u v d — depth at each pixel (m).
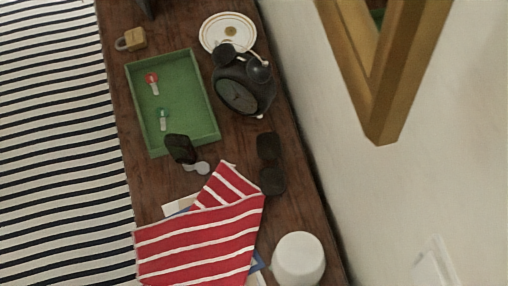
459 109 0.384
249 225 0.827
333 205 0.869
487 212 0.381
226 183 0.863
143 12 1.004
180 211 0.848
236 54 0.829
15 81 1.907
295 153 0.895
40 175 1.772
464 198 0.411
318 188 0.956
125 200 1.737
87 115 1.854
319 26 0.688
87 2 2.041
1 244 1.679
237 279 0.796
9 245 1.678
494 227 0.377
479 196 0.387
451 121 0.400
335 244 0.932
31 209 1.726
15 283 1.633
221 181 0.861
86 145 1.811
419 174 0.485
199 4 1.011
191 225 0.832
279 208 0.859
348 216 0.787
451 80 0.384
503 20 0.306
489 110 0.345
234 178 0.870
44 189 1.753
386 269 0.664
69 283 1.638
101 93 1.887
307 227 0.847
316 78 0.772
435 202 0.466
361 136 0.628
